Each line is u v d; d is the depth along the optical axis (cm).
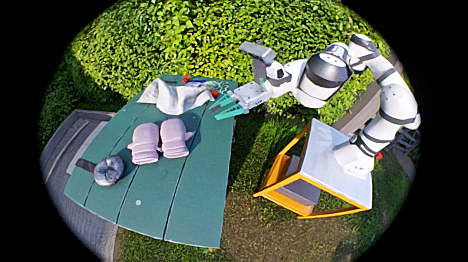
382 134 24.5
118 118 40.6
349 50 29.2
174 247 50.4
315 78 21.9
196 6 55.9
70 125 90.6
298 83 27.4
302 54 73.5
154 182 27.8
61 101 83.8
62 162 63.3
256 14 56.9
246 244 56.9
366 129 30.8
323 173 36.8
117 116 41.2
